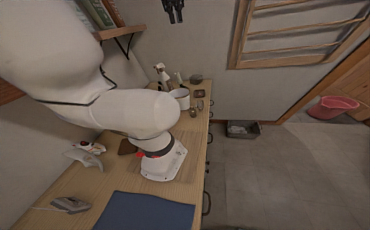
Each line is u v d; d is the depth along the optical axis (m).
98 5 0.471
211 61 0.844
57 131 0.462
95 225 0.331
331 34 0.619
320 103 1.370
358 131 1.278
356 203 0.854
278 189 0.981
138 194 0.376
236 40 0.690
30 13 0.080
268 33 0.651
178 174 0.400
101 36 0.411
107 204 0.367
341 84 1.512
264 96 1.089
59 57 0.101
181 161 0.427
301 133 1.354
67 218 0.356
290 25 0.608
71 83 0.140
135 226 0.318
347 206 0.849
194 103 0.734
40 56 0.093
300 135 1.336
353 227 0.771
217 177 1.116
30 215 0.376
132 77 0.874
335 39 0.636
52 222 0.354
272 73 0.867
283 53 0.734
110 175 0.444
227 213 0.909
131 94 0.163
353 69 1.384
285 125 1.471
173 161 0.385
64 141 0.486
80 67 0.119
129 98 0.158
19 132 0.371
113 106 0.160
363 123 1.344
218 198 0.989
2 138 0.341
